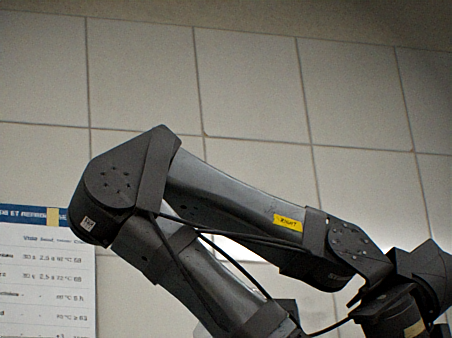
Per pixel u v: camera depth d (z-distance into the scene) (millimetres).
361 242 1214
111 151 1168
